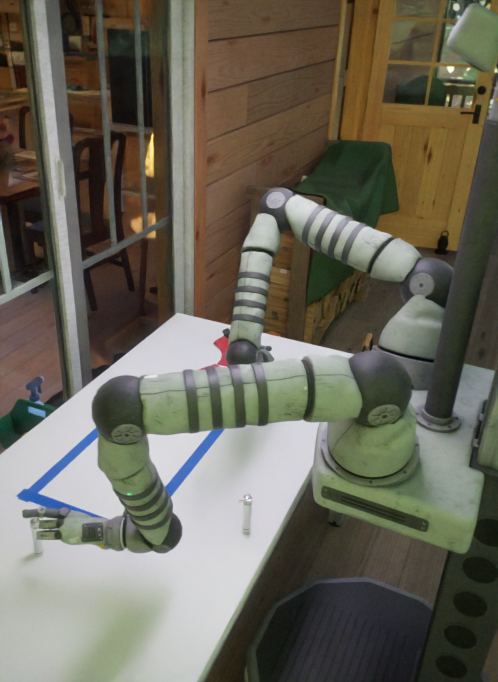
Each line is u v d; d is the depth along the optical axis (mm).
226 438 1772
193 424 977
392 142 4959
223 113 2805
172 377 984
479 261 1111
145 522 1164
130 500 1112
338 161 3922
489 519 1202
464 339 1184
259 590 2226
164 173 2712
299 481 1628
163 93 2564
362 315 4129
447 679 1417
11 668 1170
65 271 2038
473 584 1280
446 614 1341
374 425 1031
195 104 2526
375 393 997
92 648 1210
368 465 1090
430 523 1084
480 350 3766
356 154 3943
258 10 2888
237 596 1320
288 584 2252
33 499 1547
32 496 1556
